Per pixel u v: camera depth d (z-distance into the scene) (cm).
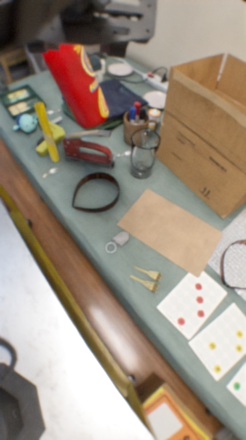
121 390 82.1
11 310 45.6
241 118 40.6
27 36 9.1
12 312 45.4
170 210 62.5
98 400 38.1
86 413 36.9
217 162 52.5
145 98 87.5
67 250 133.8
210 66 55.8
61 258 131.3
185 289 51.9
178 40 82.7
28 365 40.6
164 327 47.7
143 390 87.3
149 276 53.3
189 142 56.7
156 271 53.9
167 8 76.3
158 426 69.4
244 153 44.6
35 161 70.4
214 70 57.9
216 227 60.4
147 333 58.3
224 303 50.5
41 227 140.9
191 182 64.6
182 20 75.4
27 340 42.9
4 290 47.6
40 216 144.9
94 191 65.2
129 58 110.5
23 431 33.8
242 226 60.8
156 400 73.9
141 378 102.2
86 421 36.2
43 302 46.7
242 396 40.6
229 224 61.0
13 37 9.2
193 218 61.3
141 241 57.7
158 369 104.3
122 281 52.5
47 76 97.4
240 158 46.1
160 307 49.7
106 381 39.8
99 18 17.5
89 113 38.2
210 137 49.9
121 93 82.8
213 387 41.8
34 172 68.4
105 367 86.2
